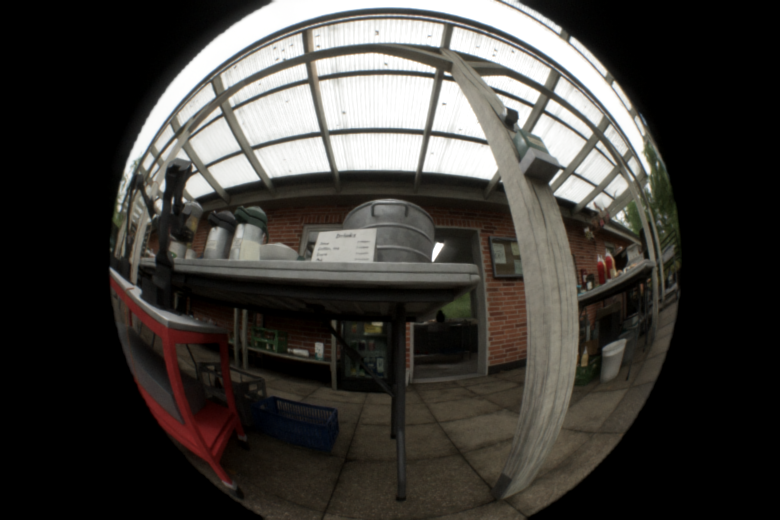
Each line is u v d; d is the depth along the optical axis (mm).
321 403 1431
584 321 2514
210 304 2580
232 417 404
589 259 3173
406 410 1413
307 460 511
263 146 1886
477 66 700
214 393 649
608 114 579
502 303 2840
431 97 1445
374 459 633
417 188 2710
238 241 713
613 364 607
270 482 214
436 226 3150
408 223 615
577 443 229
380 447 770
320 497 242
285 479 287
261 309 1071
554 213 384
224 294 830
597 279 3040
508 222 3254
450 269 475
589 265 3129
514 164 436
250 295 779
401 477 345
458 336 6251
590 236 2425
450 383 2316
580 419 427
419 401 1656
